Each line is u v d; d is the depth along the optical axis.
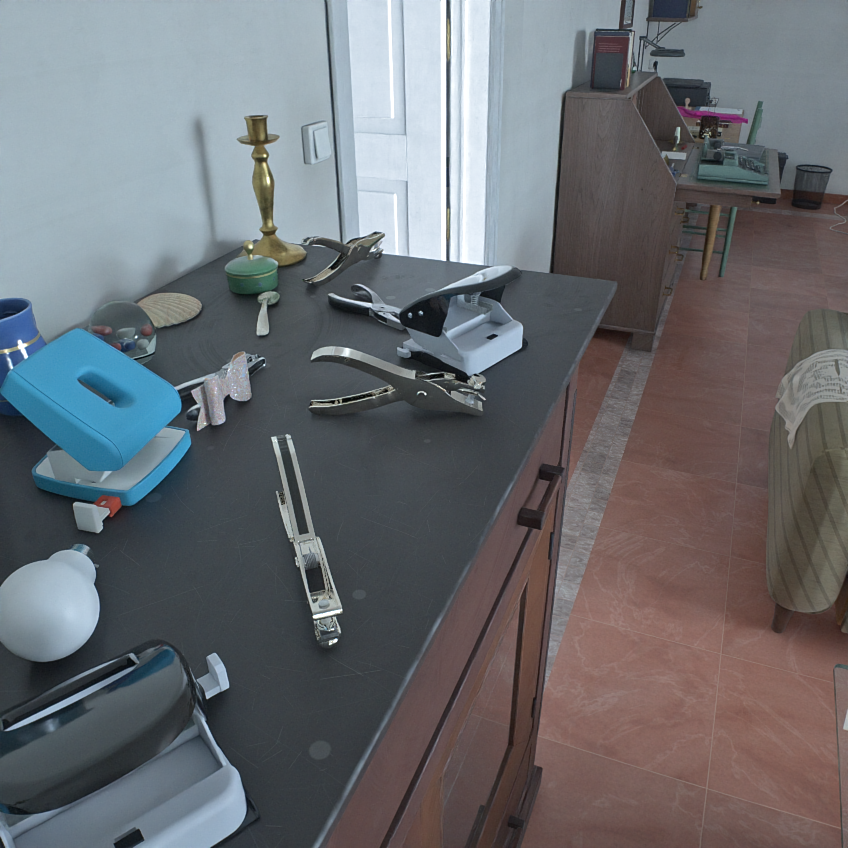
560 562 2.148
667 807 1.489
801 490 1.643
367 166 2.375
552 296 0.937
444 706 0.676
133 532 0.545
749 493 2.413
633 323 3.312
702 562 2.132
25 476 0.610
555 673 1.800
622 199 3.068
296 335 0.847
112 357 0.604
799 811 1.467
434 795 0.738
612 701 1.724
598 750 1.612
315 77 1.284
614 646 1.869
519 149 2.549
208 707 0.410
